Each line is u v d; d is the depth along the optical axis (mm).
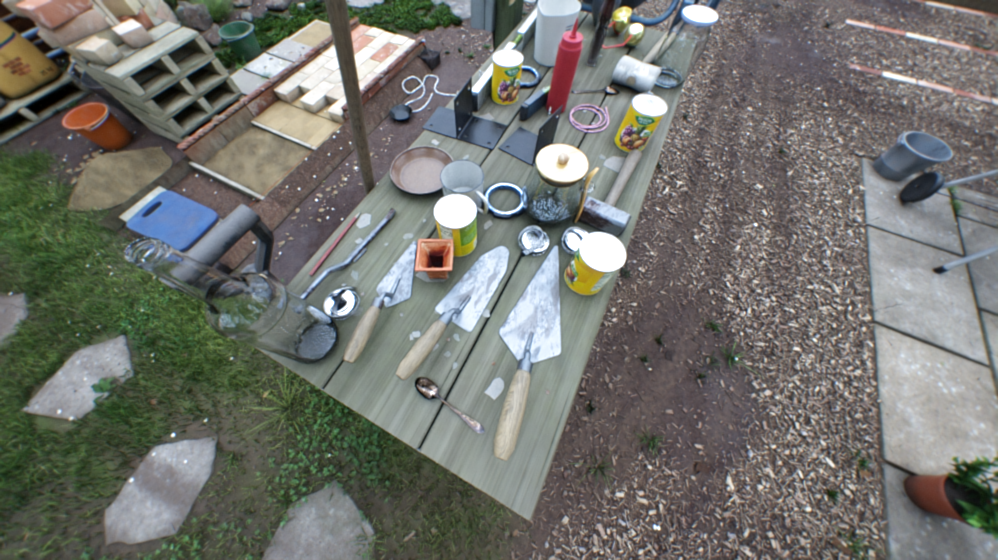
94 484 1074
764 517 1049
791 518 1040
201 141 1729
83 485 1086
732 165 1804
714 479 1099
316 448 1141
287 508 1055
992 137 1916
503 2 1019
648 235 1570
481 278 586
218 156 1798
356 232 638
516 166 725
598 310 561
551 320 549
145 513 1040
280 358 521
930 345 1327
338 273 595
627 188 694
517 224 648
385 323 549
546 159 544
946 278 1458
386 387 500
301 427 1174
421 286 583
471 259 610
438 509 1059
